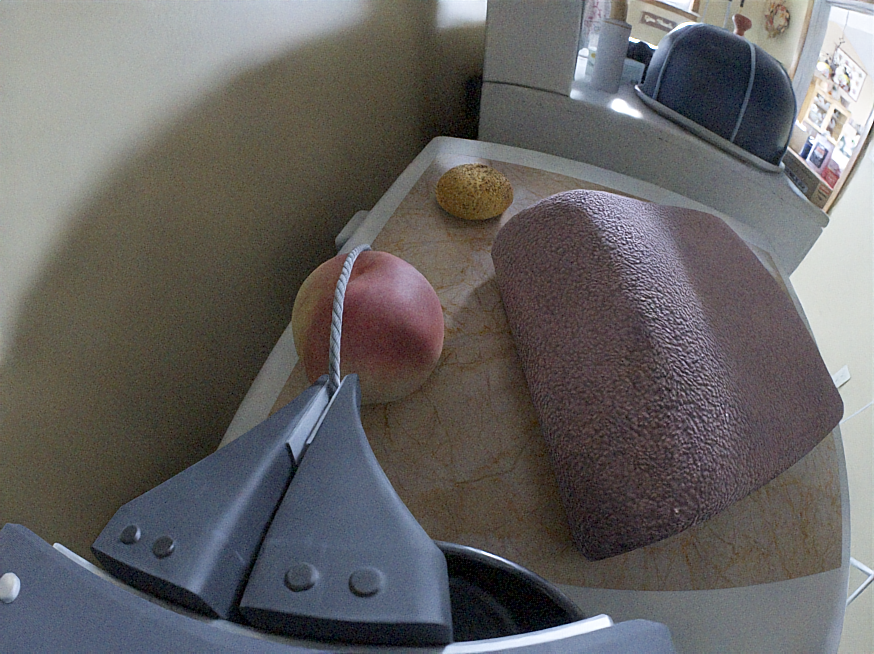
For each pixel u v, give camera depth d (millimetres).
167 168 155
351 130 357
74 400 119
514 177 344
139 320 167
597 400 138
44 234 84
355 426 78
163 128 138
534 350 172
